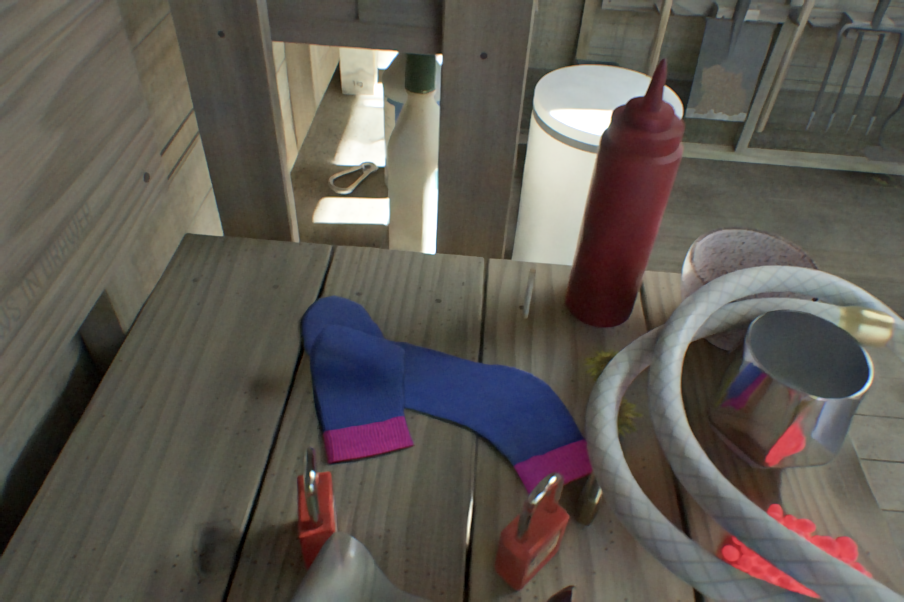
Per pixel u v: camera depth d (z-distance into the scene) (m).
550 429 0.466
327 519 0.364
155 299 0.538
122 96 0.459
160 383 0.480
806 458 0.419
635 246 0.484
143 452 0.439
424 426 0.465
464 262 0.590
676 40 2.151
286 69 1.004
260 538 0.402
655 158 0.438
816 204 2.227
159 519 0.407
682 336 0.417
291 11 0.553
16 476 0.460
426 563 0.396
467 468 0.444
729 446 0.462
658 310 0.561
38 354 0.391
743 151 2.361
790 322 0.444
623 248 0.484
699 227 2.101
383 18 0.552
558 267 0.594
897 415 1.611
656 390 0.389
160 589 0.378
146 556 0.391
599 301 0.522
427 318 0.539
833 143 2.361
